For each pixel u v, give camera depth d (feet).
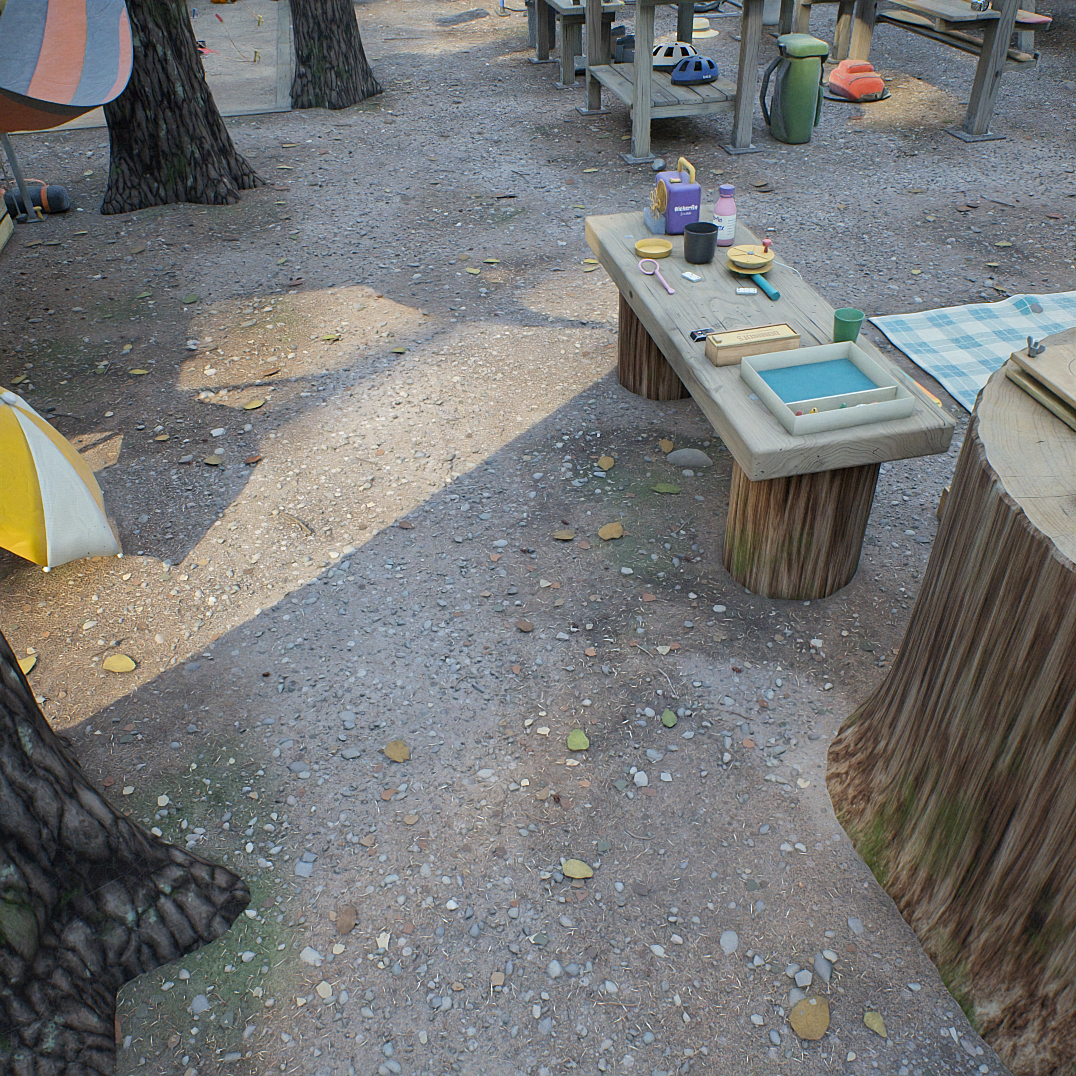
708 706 6.187
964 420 8.857
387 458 8.643
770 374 6.537
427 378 9.792
